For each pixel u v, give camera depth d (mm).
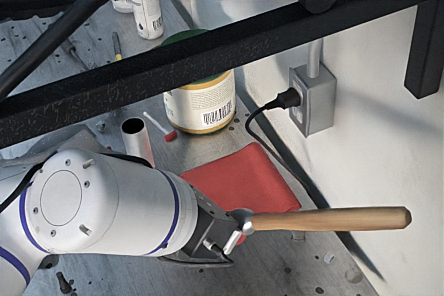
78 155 619
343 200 1151
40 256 685
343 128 1044
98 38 1599
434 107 781
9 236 656
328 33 611
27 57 504
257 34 576
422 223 911
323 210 751
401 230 979
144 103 1425
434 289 947
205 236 756
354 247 1181
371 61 884
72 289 1114
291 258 1126
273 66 1241
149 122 1383
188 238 732
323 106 1030
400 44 802
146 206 650
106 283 1118
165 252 720
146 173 676
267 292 1084
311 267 1111
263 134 1335
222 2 1392
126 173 641
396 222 683
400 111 859
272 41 587
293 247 1142
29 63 505
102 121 1395
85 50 1570
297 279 1097
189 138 1342
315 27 599
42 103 533
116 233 625
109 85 544
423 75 718
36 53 503
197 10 1595
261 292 1085
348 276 1094
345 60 954
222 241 792
